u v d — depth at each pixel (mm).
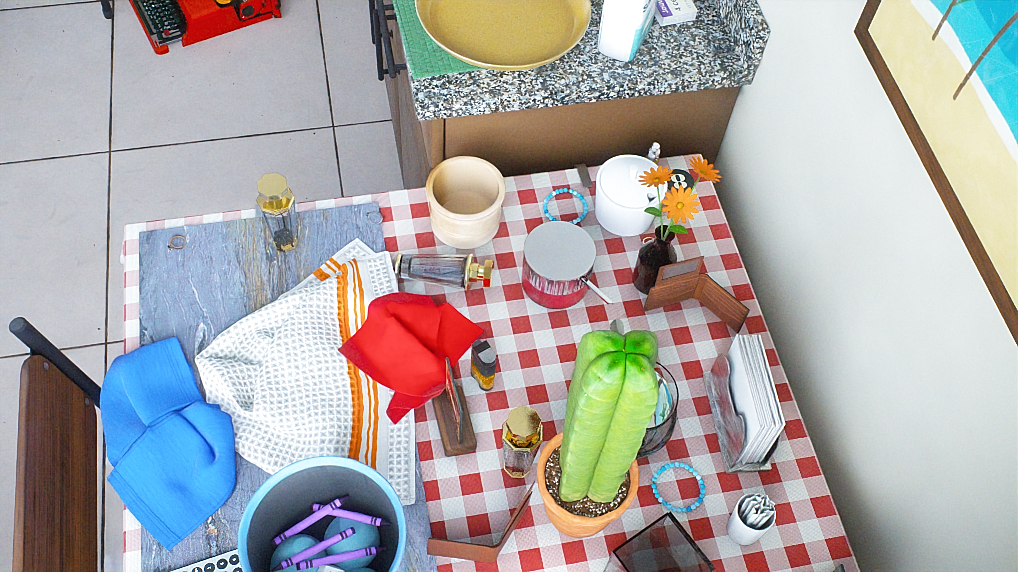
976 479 998
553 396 1238
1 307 2117
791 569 1137
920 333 1064
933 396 1056
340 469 1016
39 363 1169
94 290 2151
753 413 1123
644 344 862
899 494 1154
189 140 2385
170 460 1145
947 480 1050
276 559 1030
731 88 1418
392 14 1818
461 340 1271
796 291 1355
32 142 2357
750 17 1333
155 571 1094
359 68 2539
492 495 1165
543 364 1261
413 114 1644
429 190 1302
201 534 1119
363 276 1302
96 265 2185
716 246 1372
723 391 1203
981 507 996
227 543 1115
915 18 959
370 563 1100
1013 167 847
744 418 1155
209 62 2523
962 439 1013
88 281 2163
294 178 2341
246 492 1148
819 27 1191
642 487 1180
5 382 2025
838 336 1251
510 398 1233
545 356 1267
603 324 1297
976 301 959
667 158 1452
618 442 936
